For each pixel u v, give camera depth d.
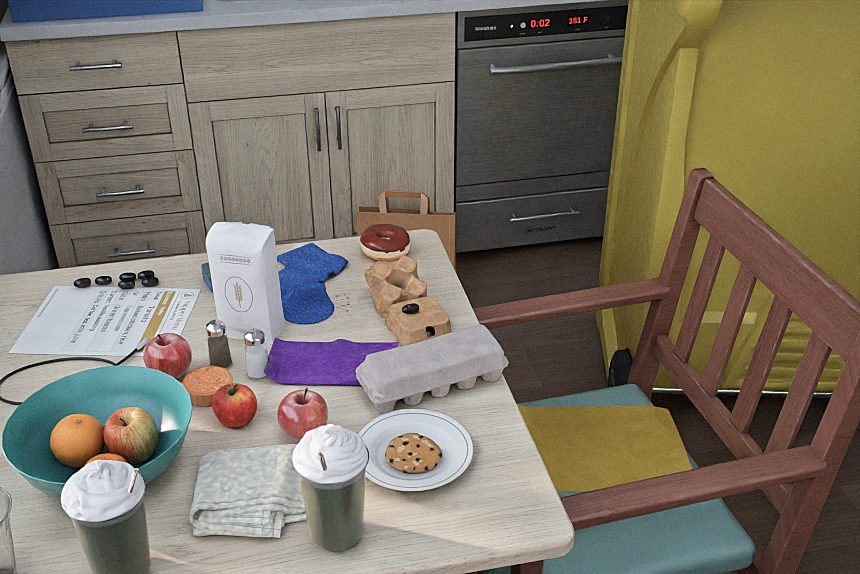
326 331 1.776
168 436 1.502
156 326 1.789
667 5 2.131
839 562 2.289
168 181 3.024
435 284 1.907
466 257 3.441
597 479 1.853
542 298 1.981
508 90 3.104
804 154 2.216
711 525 1.757
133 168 2.972
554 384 2.841
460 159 3.194
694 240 1.965
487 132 3.165
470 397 1.617
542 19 3.002
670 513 1.781
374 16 2.862
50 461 1.467
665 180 2.243
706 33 1.987
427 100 3.059
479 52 3.018
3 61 2.731
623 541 1.725
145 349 1.625
